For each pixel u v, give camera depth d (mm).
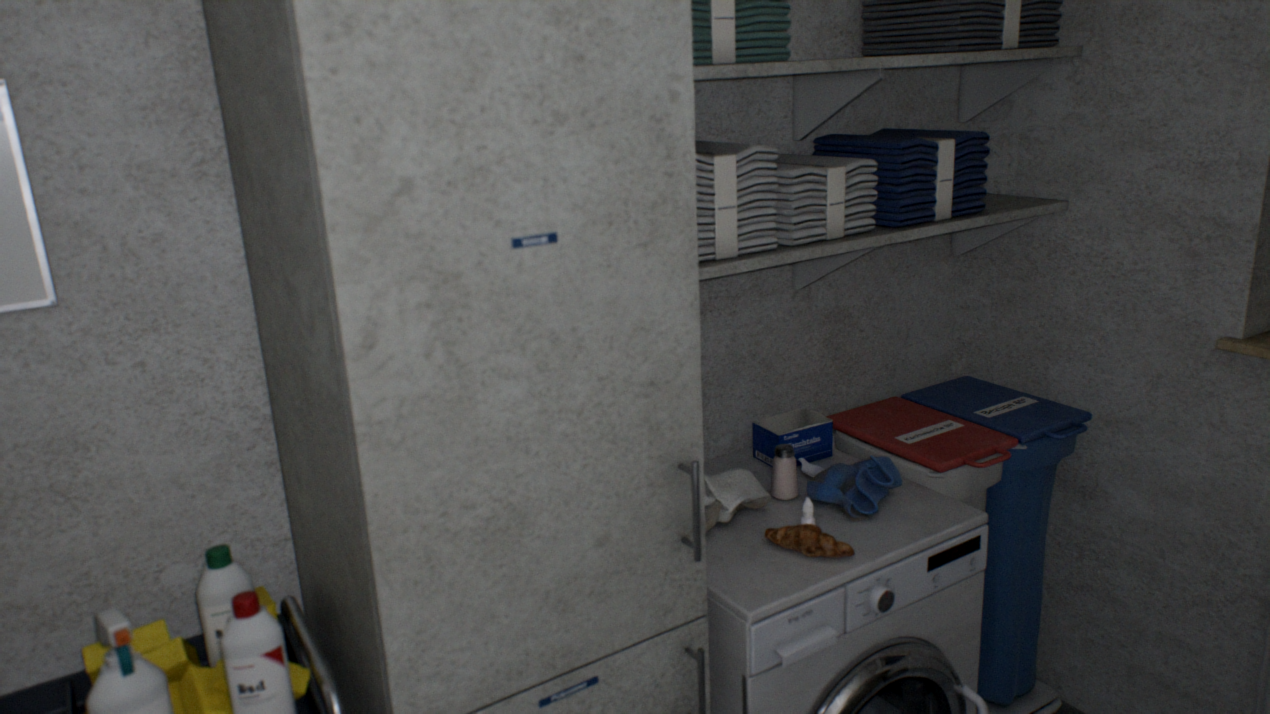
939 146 1989
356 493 1245
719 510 1836
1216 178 1967
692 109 1366
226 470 1637
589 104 1275
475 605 1351
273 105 1213
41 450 1481
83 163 1428
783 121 2127
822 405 2395
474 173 1209
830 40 2149
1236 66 1898
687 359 1461
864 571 1706
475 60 1177
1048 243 2313
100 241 1461
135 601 1604
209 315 1567
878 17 2095
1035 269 2357
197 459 1607
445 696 1357
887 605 1726
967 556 1863
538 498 1369
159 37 1445
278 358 1507
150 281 1510
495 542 1346
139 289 1504
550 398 1343
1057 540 2457
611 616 1491
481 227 1230
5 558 1487
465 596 1339
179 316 1543
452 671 1354
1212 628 2161
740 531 1844
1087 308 2261
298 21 1059
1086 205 2213
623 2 1269
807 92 2077
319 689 1780
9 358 1432
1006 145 2358
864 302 2395
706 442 2212
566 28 1233
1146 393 2180
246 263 1580
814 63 1725
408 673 1316
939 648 1886
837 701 1701
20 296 1412
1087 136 2180
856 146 2042
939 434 2159
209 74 1491
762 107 2087
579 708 1497
